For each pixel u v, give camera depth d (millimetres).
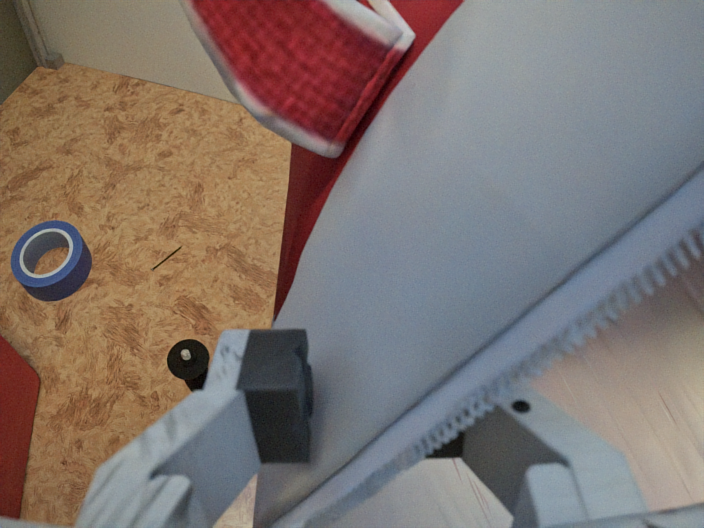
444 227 82
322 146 116
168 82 998
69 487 620
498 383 60
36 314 741
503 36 84
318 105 109
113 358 718
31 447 641
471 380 68
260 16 96
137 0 846
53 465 632
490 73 84
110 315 751
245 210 863
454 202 82
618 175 61
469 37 92
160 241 822
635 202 59
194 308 767
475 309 72
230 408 77
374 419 83
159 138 933
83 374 701
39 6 917
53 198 851
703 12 59
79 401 681
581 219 64
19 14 908
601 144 65
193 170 899
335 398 94
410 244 88
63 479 625
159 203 859
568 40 74
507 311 68
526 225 70
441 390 74
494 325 69
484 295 72
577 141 67
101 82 1006
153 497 61
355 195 110
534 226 69
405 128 100
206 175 895
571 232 64
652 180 58
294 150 177
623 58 66
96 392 690
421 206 88
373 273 94
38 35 959
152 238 824
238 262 812
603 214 61
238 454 81
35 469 626
